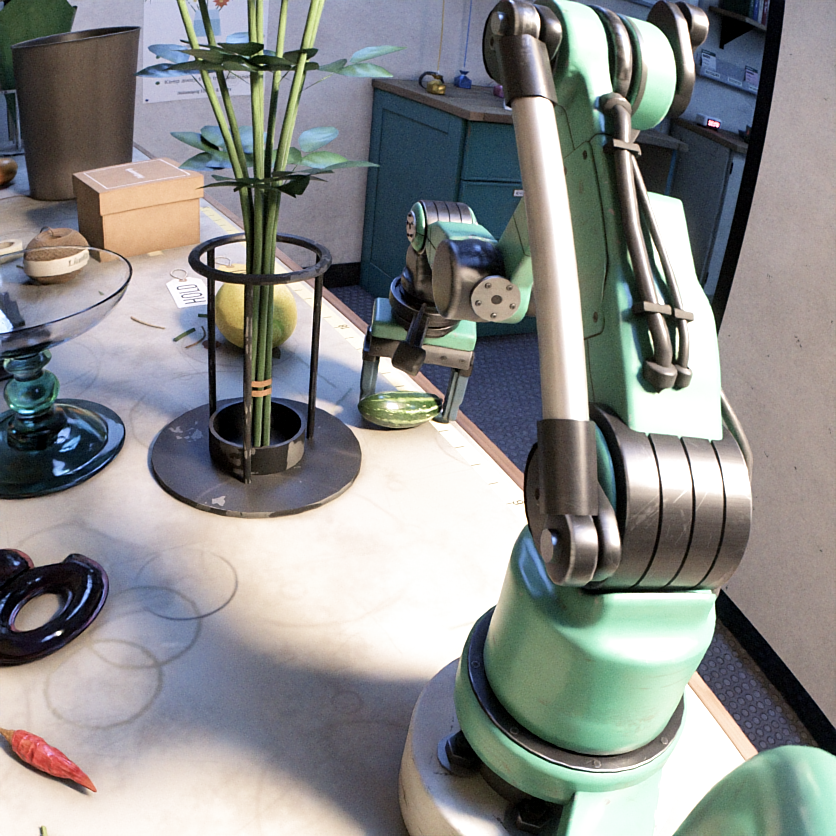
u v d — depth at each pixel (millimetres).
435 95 2036
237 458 609
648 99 245
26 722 478
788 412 1362
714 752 482
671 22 226
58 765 447
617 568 279
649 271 249
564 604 317
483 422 2311
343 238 2728
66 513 595
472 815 396
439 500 618
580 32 224
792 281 1209
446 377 2468
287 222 2600
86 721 480
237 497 601
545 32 209
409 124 2184
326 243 2722
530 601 322
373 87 2256
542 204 228
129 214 874
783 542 1497
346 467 629
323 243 2718
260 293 531
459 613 545
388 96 2202
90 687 495
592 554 248
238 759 468
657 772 361
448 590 558
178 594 545
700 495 266
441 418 691
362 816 448
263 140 447
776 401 1382
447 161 2099
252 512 591
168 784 456
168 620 531
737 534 272
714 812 167
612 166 248
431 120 2069
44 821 437
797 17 809
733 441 271
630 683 313
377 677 508
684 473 265
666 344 252
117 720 481
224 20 1893
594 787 351
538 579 328
